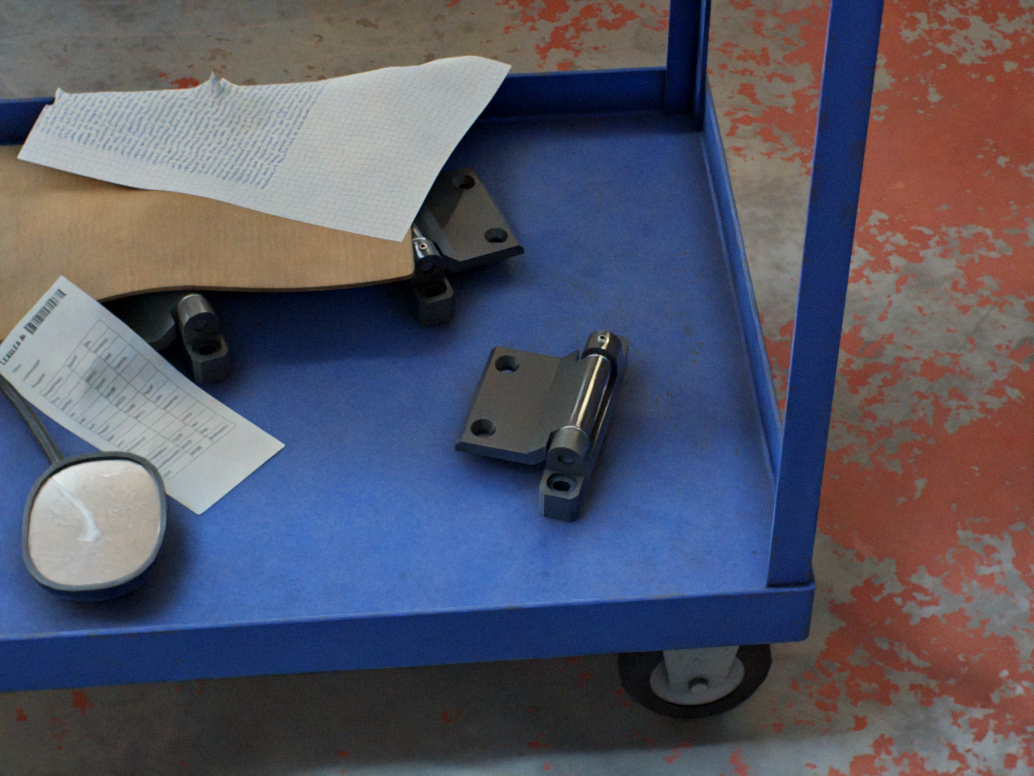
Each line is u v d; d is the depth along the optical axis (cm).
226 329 180.1
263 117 189.1
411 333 179.9
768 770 172.2
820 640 179.7
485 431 171.6
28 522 163.6
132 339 175.8
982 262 205.9
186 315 175.0
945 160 214.2
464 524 167.9
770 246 207.0
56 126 189.3
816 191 136.8
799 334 144.2
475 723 174.7
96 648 157.5
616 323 180.7
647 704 172.7
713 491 170.0
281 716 175.0
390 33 225.4
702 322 180.8
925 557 184.9
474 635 159.6
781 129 216.8
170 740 173.6
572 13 227.4
